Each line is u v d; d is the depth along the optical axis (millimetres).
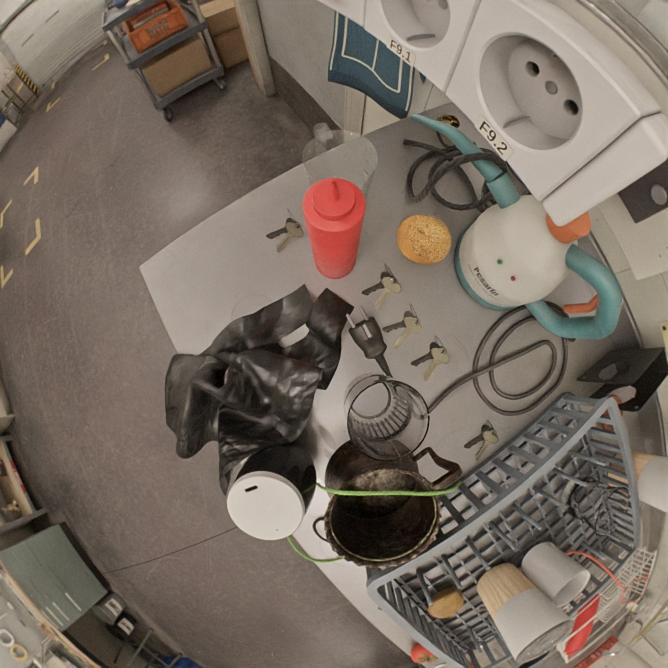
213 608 1150
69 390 1265
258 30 959
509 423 382
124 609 1115
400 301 399
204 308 397
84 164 1401
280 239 407
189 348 392
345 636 1137
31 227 1364
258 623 1144
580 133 55
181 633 1113
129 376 1275
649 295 288
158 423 1255
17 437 1226
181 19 853
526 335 394
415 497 328
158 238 1341
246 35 1004
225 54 1341
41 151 1437
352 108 776
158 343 1291
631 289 319
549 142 75
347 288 400
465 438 381
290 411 325
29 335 1292
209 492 1225
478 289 365
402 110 512
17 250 1349
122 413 1257
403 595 346
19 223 1371
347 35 400
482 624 344
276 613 1155
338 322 363
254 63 1199
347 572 361
